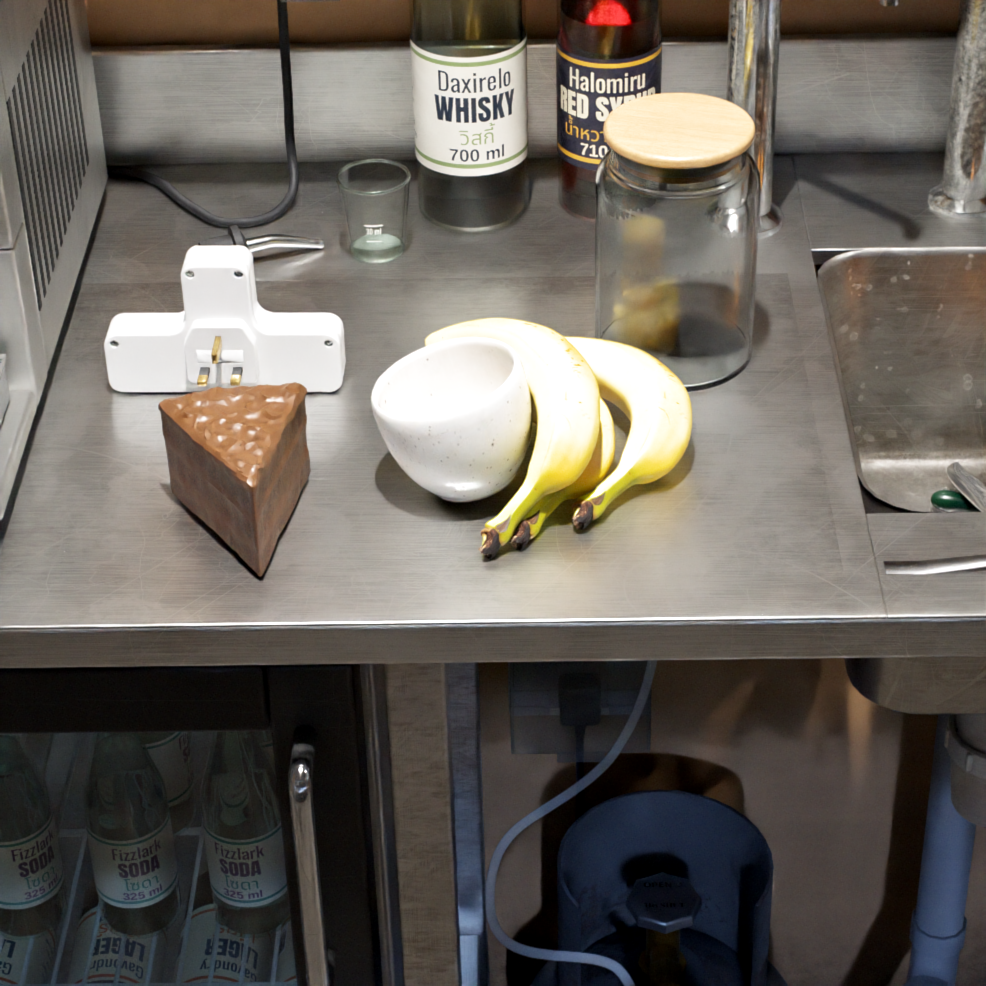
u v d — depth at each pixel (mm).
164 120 1697
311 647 1279
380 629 1272
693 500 1357
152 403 1455
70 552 1329
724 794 2092
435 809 1376
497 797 2096
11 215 1358
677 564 1307
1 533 1345
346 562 1315
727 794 2092
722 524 1337
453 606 1280
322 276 1580
